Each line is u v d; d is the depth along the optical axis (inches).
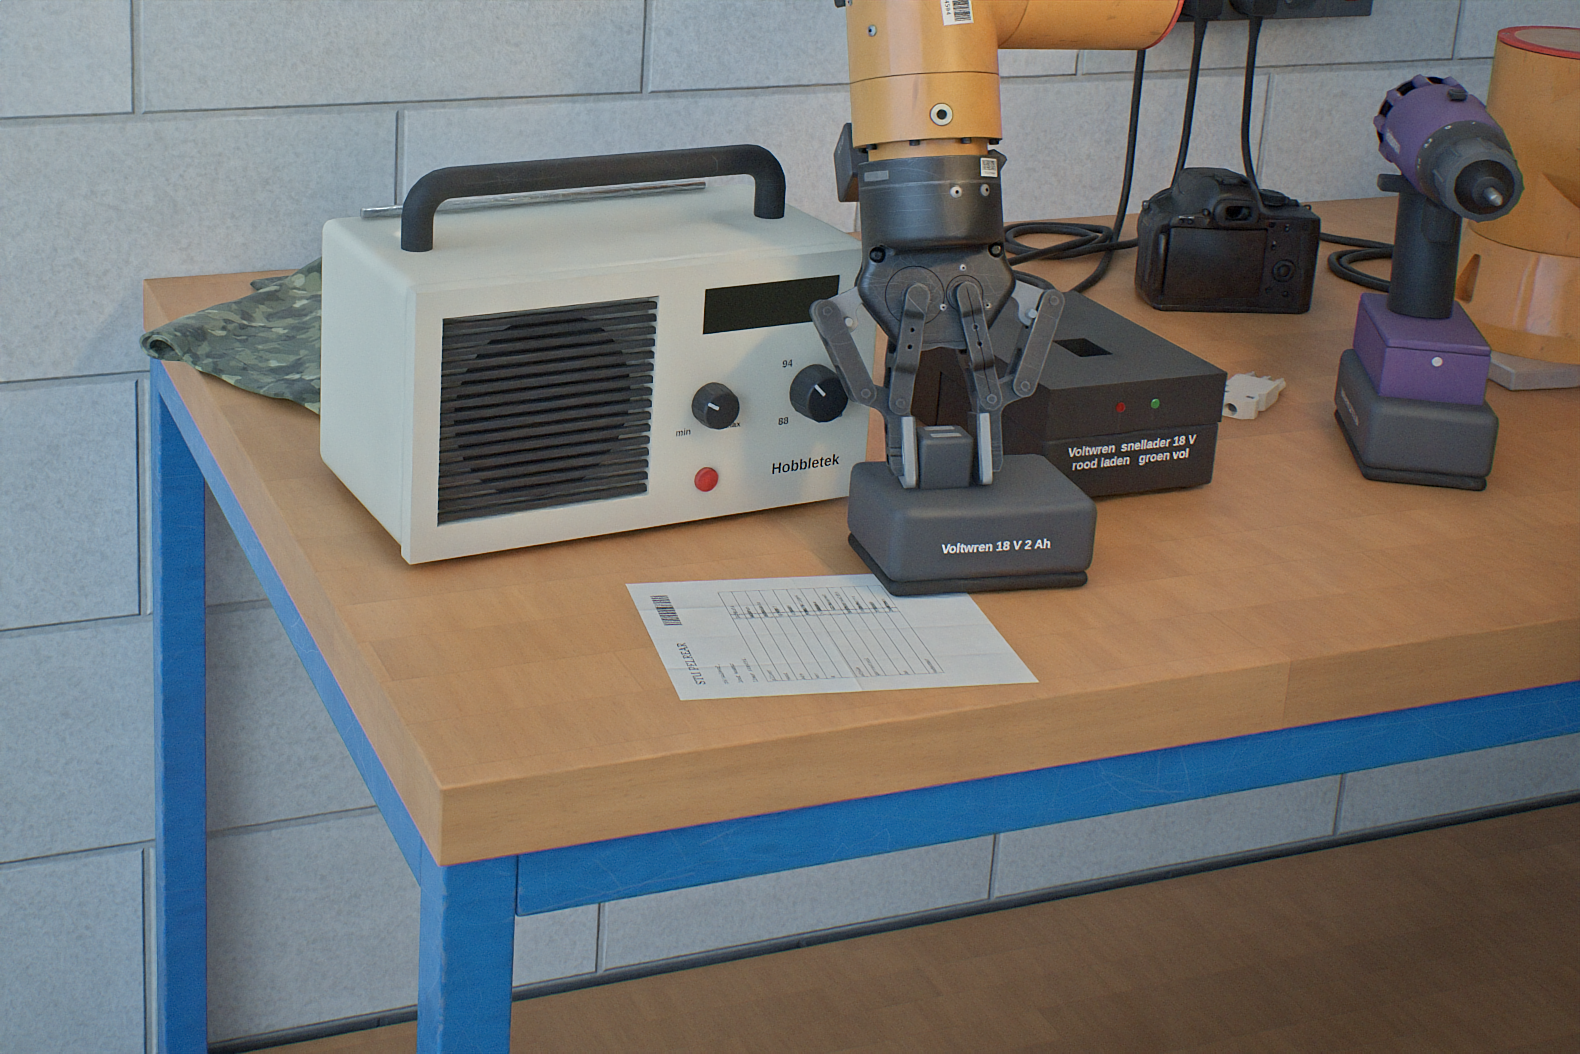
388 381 45.43
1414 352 51.86
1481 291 60.67
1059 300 45.52
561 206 50.24
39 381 64.03
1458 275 61.62
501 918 38.56
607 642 42.64
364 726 41.93
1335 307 65.63
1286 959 79.23
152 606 67.18
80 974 69.76
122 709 67.77
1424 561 47.88
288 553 47.39
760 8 68.75
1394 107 53.87
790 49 69.50
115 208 63.41
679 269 46.05
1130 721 42.12
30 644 66.15
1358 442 52.72
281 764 70.19
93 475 65.38
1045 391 49.10
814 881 78.91
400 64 65.19
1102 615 44.65
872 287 45.46
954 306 45.49
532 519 46.14
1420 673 44.43
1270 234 64.05
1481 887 84.30
